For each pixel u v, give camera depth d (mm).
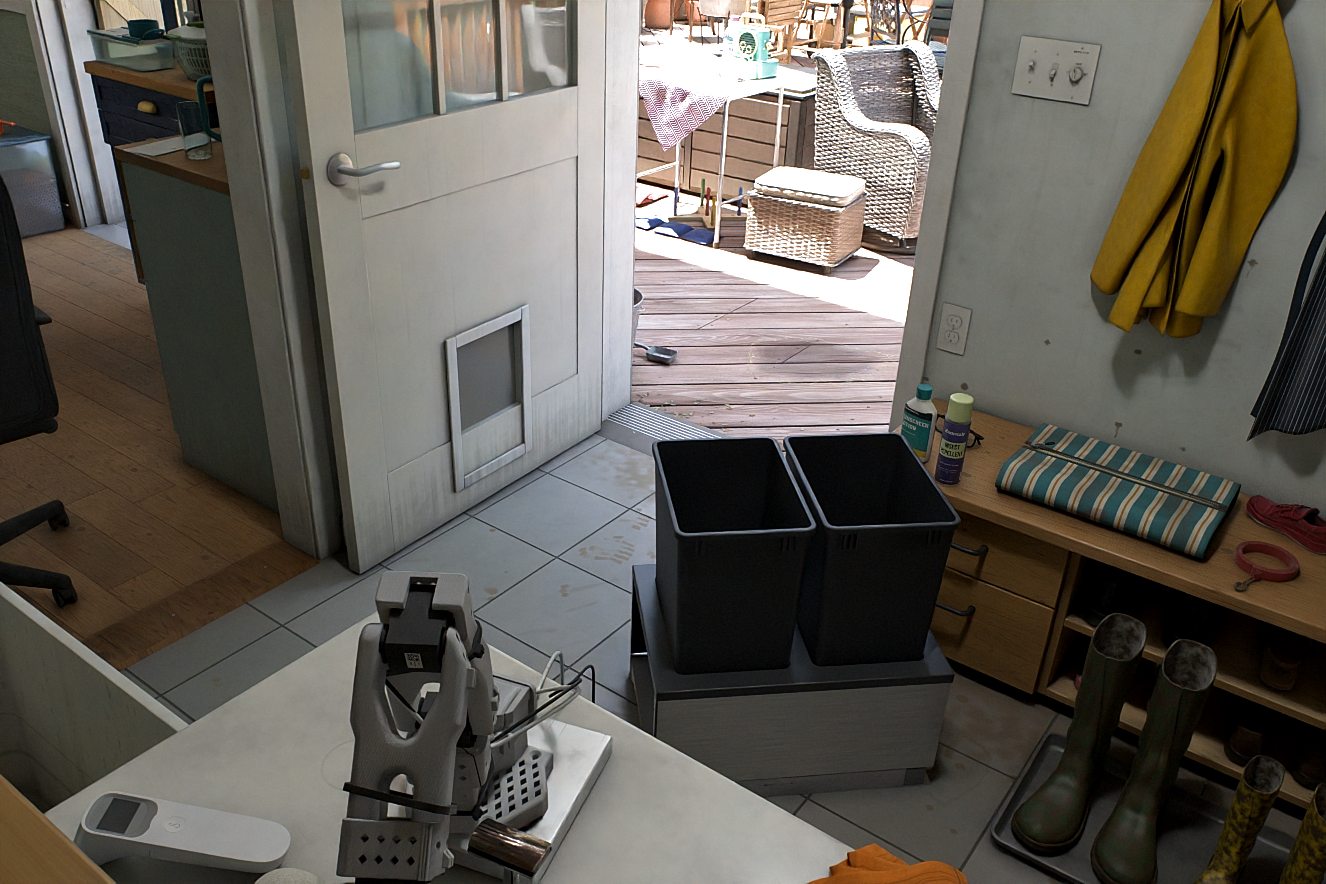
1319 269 2025
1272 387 2135
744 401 3646
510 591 2680
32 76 4756
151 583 2658
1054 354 2452
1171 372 2313
